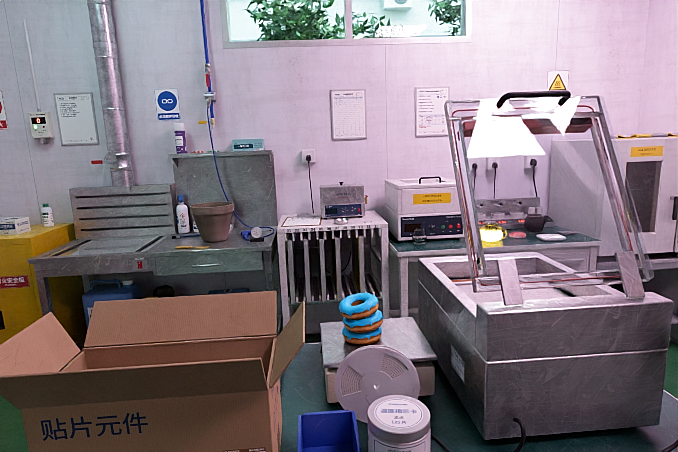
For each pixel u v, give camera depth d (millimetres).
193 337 898
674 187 2476
